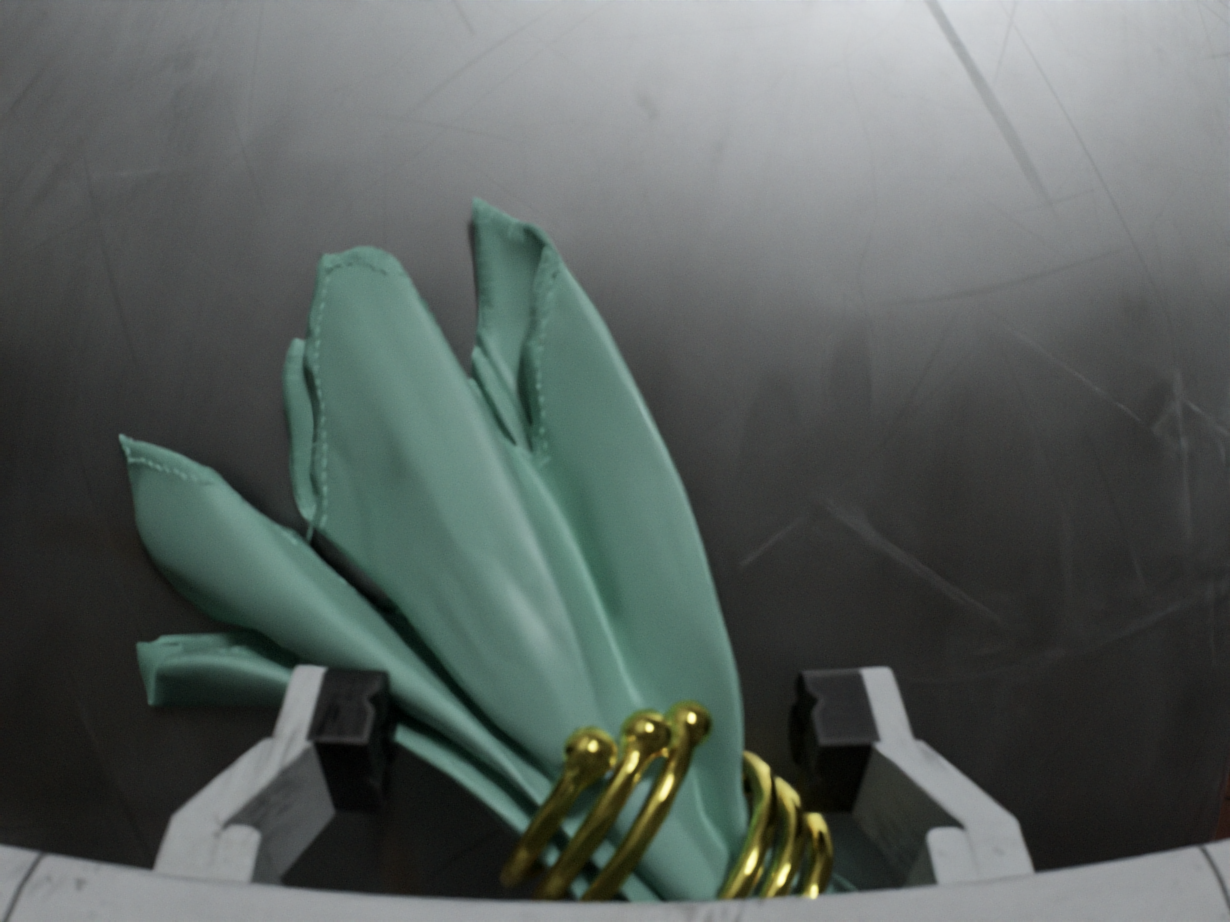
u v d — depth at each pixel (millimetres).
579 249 184
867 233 184
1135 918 98
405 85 187
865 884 174
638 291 183
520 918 101
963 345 182
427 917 101
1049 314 183
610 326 183
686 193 185
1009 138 186
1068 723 176
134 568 179
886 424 181
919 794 128
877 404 181
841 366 182
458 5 188
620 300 183
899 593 179
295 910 99
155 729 176
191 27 189
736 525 180
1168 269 184
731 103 186
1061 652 178
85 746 176
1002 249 184
